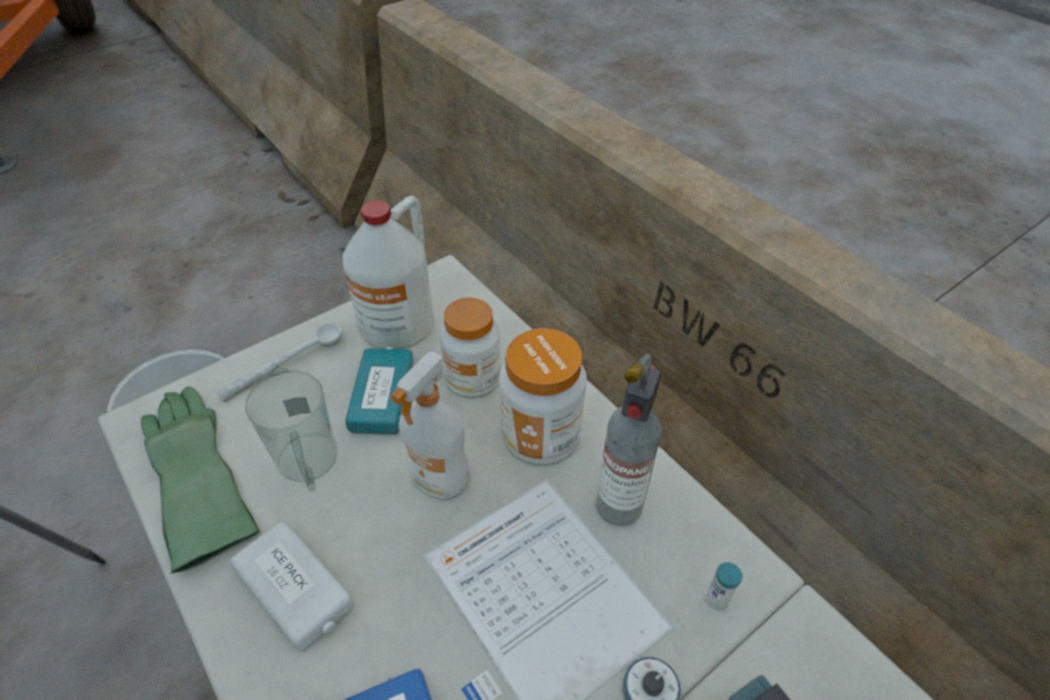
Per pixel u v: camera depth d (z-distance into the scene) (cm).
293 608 91.8
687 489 108.3
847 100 346.1
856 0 433.8
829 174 301.1
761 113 337.0
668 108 340.0
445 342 113.4
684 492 107.9
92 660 161.9
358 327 129.3
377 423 113.0
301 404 110.2
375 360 121.9
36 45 386.0
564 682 88.7
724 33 399.8
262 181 296.0
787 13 419.6
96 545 181.6
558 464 111.4
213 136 320.9
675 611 95.2
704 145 316.9
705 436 168.9
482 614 94.6
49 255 262.1
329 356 127.2
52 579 175.2
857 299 127.8
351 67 247.9
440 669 89.9
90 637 165.4
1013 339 233.7
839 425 137.3
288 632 89.8
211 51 343.6
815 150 314.3
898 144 318.0
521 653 91.1
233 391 119.7
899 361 121.4
